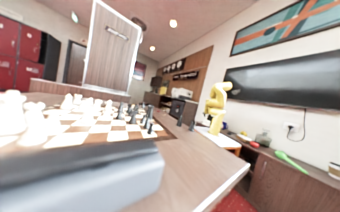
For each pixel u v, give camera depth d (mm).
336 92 745
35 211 67
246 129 1195
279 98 959
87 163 88
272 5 1212
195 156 236
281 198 693
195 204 127
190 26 2033
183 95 1930
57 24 2755
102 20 893
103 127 275
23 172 71
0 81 2176
